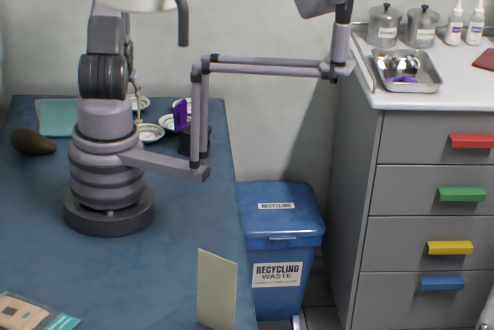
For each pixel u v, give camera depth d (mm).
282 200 2617
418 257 2426
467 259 2456
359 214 2351
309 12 1537
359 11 2490
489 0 2528
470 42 2470
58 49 2427
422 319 2564
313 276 2997
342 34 1545
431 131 2195
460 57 2394
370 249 2385
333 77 1567
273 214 2547
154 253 1863
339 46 1558
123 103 1797
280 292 2661
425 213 2341
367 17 2504
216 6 2421
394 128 2174
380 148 2202
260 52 2519
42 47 2417
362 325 2544
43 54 2429
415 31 2395
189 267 1832
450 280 2465
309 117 2665
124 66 1755
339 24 1538
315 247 2574
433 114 2167
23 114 2338
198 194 2080
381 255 2403
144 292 1751
